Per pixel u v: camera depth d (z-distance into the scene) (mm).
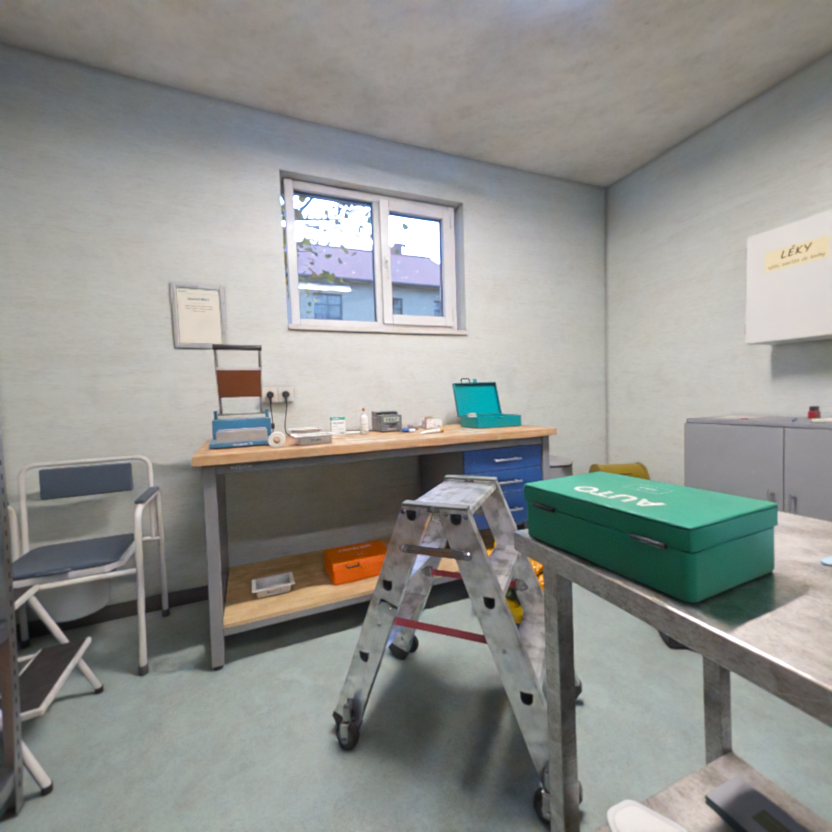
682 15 1823
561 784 806
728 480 2154
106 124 2013
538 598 1442
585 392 3270
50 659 1414
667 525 553
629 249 3106
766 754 1226
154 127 2087
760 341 2138
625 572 614
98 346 2023
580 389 3248
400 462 2665
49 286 1947
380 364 2589
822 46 2043
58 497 1880
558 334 3143
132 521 2102
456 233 2885
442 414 2775
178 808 1119
